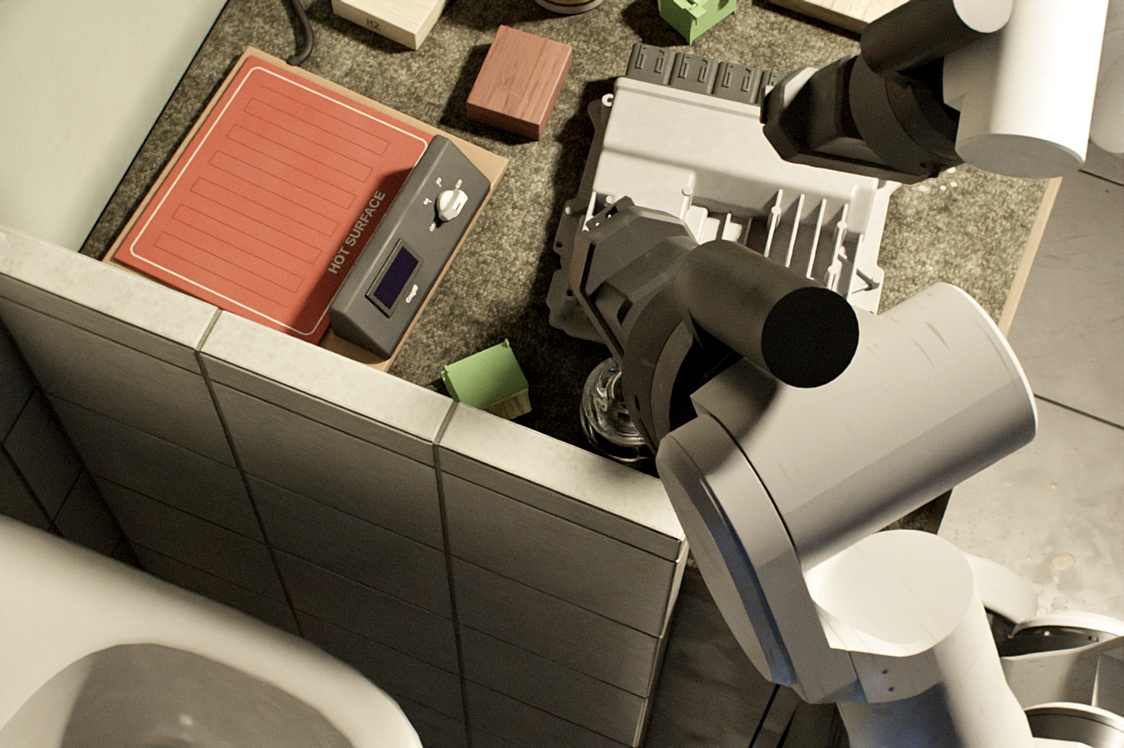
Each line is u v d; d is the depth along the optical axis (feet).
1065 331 7.200
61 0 3.794
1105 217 7.409
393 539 4.219
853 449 2.083
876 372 2.107
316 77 4.463
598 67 4.531
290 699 3.847
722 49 4.560
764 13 4.606
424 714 5.623
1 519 3.958
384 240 4.132
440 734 5.774
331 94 4.431
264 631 3.871
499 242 4.329
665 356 2.370
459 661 4.941
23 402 4.261
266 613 5.302
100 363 3.953
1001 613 6.104
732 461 2.082
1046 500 6.914
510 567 4.058
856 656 2.217
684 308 2.294
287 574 4.842
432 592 4.462
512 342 4.225
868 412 2.090
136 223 4.280
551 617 4.259
